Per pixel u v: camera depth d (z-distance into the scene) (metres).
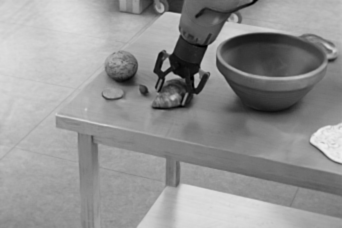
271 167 1.981
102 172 3.500
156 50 2.492
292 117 2.150
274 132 2.082
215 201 2.886
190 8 2.040
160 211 2.829
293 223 2.780
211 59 2.444
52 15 4.981
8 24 4.854
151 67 2.390
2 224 3.166
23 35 4.718
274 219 2.798
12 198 3.319
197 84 2.303
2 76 4.263
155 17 4.976
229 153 2.006
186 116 2.145
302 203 3.327
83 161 2.229
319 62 2.205
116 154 3.626
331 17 5.037
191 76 2.142
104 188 3.397
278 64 2.295
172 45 2.525
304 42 2.259
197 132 2.075
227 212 2.830
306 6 5.185
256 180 3.468
